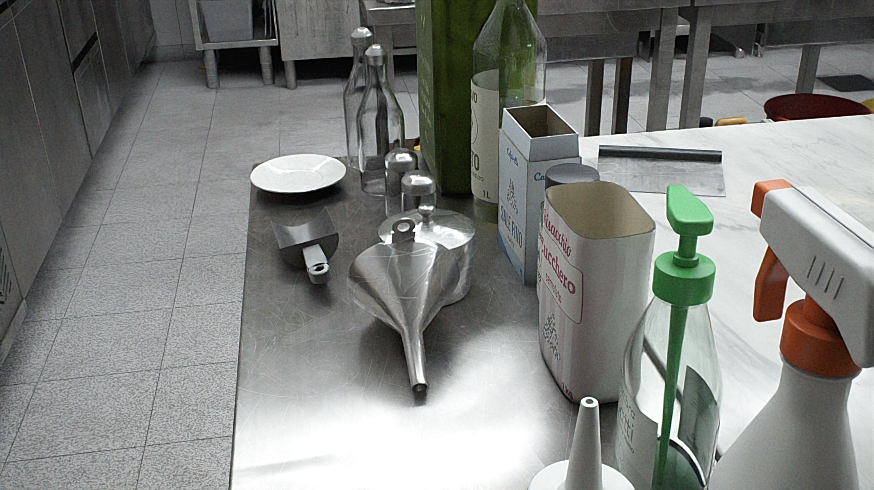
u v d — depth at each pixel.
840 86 4.190
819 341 0.373
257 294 0.865
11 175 2.313
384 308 0.755
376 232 0.976
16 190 2.340
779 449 0.405
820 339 0.373
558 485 0.357
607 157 1.125
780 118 2.502
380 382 0.736
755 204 0.415
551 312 0.712
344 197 1.059
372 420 0.693
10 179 2.303
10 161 2.315
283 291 0.869
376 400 0.715
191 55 4.827
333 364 0.760
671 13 2.170
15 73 2.420
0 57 2.314
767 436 0.411
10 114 2.349
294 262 0.902
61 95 2.845
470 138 1.019
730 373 0.736
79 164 2.982
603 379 0.687
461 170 1.035
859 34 2.331
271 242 0.961
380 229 0.840
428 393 0.721
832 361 0.375
